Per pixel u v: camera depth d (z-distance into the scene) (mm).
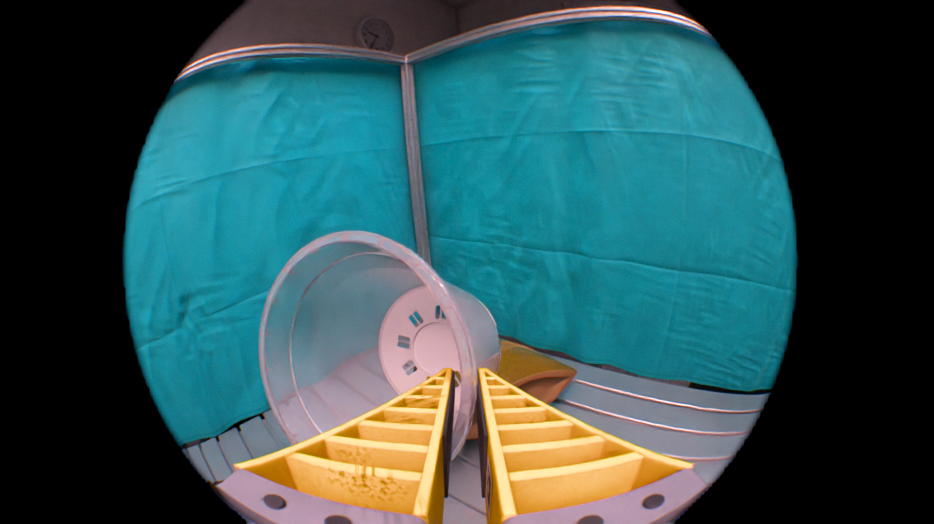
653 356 439
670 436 317
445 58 522
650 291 423
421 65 565
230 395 383
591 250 468
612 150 404
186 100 255
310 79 431
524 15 1777
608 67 361
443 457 72
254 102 363
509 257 585
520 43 429
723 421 289
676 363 418
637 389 431
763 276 287
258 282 426
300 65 408
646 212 400
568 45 384
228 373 381
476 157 556
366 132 544
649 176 381
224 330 375
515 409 87
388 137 589
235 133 354
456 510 278
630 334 465
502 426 75
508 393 109
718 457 224
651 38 295
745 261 311
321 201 503
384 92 558
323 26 1232
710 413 322
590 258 473
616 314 476
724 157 297
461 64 508
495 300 631
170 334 291
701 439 283
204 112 295
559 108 437
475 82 506
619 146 397
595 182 433
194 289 334
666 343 421
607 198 430
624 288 457
